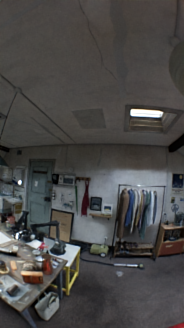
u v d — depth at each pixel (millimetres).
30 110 1389
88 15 245
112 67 694
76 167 2756
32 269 611
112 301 727
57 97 1146
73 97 1147
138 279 1103
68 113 1494
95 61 651
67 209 2661
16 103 1186
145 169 2327
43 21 259
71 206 2540
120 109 1294
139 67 631
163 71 585
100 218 2428
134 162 2415
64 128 1992
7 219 2858
